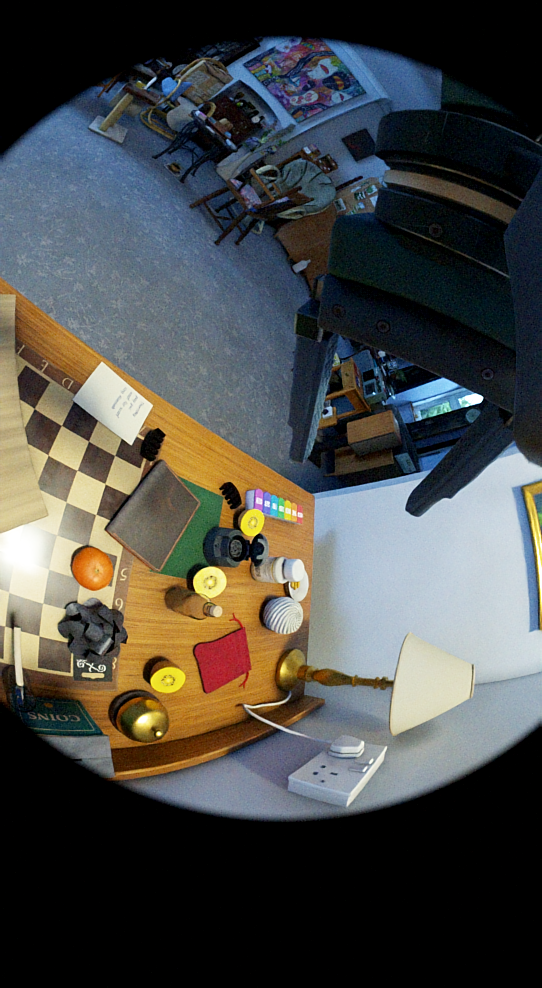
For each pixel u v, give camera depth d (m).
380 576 0.727
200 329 1.650
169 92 1.129
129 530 0.309
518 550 0.514
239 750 0.230
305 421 0.145
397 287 0.066
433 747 0.185
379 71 1.055
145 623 0.286
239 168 2.647
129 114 0.985
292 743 0.264
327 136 2.317
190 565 0.385
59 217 0.833
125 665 0.233
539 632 0.355
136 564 0.313
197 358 1.568
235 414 1.736
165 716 0.200
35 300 0.762
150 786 0.096
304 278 3.974
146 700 0.206
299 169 2.488
